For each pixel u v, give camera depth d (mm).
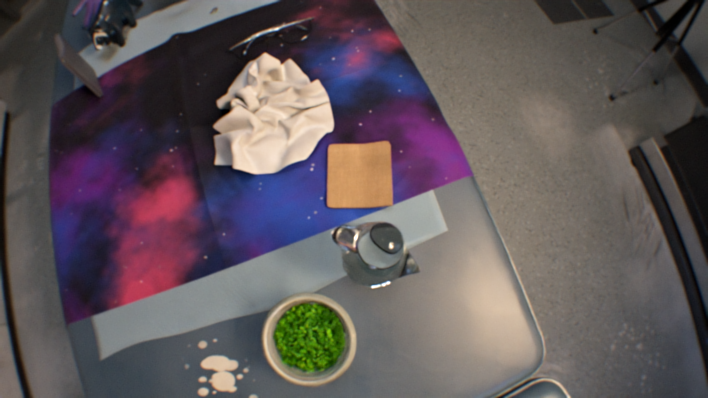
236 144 392
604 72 1343
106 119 445
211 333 368
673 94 1333
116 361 354
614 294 1069
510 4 1439
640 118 1280
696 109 1316
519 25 1400
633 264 1098
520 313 378
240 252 393
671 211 1157
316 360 334
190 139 424
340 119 440
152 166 423
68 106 456
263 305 377
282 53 470
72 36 504
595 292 1074
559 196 1173
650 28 1464
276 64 415
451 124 1246
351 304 379
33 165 1210
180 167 422
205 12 499
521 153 1218
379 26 488
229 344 365
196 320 371
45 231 1127
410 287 385
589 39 1399
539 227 1141
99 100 455
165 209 407
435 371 360
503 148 1222
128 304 374
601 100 1297
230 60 469
